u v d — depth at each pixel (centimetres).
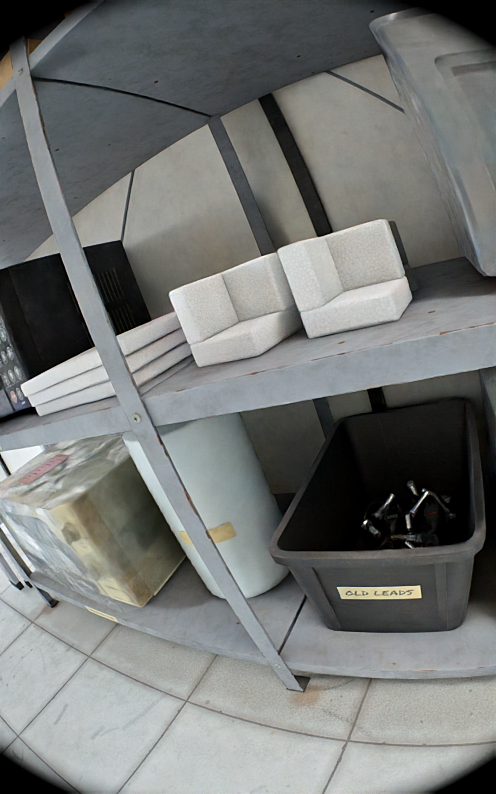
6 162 42.5
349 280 35.3
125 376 35.8
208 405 33.3
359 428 73.9
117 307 76.0
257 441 95.6
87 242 91.5
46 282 61.3
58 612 92.4
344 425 74.4
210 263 80.3
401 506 73.0
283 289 38.1
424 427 67.8
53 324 62.1
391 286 29.9
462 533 58.5
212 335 38.8
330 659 46.7
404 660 41.3
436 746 32.6
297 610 58.7
